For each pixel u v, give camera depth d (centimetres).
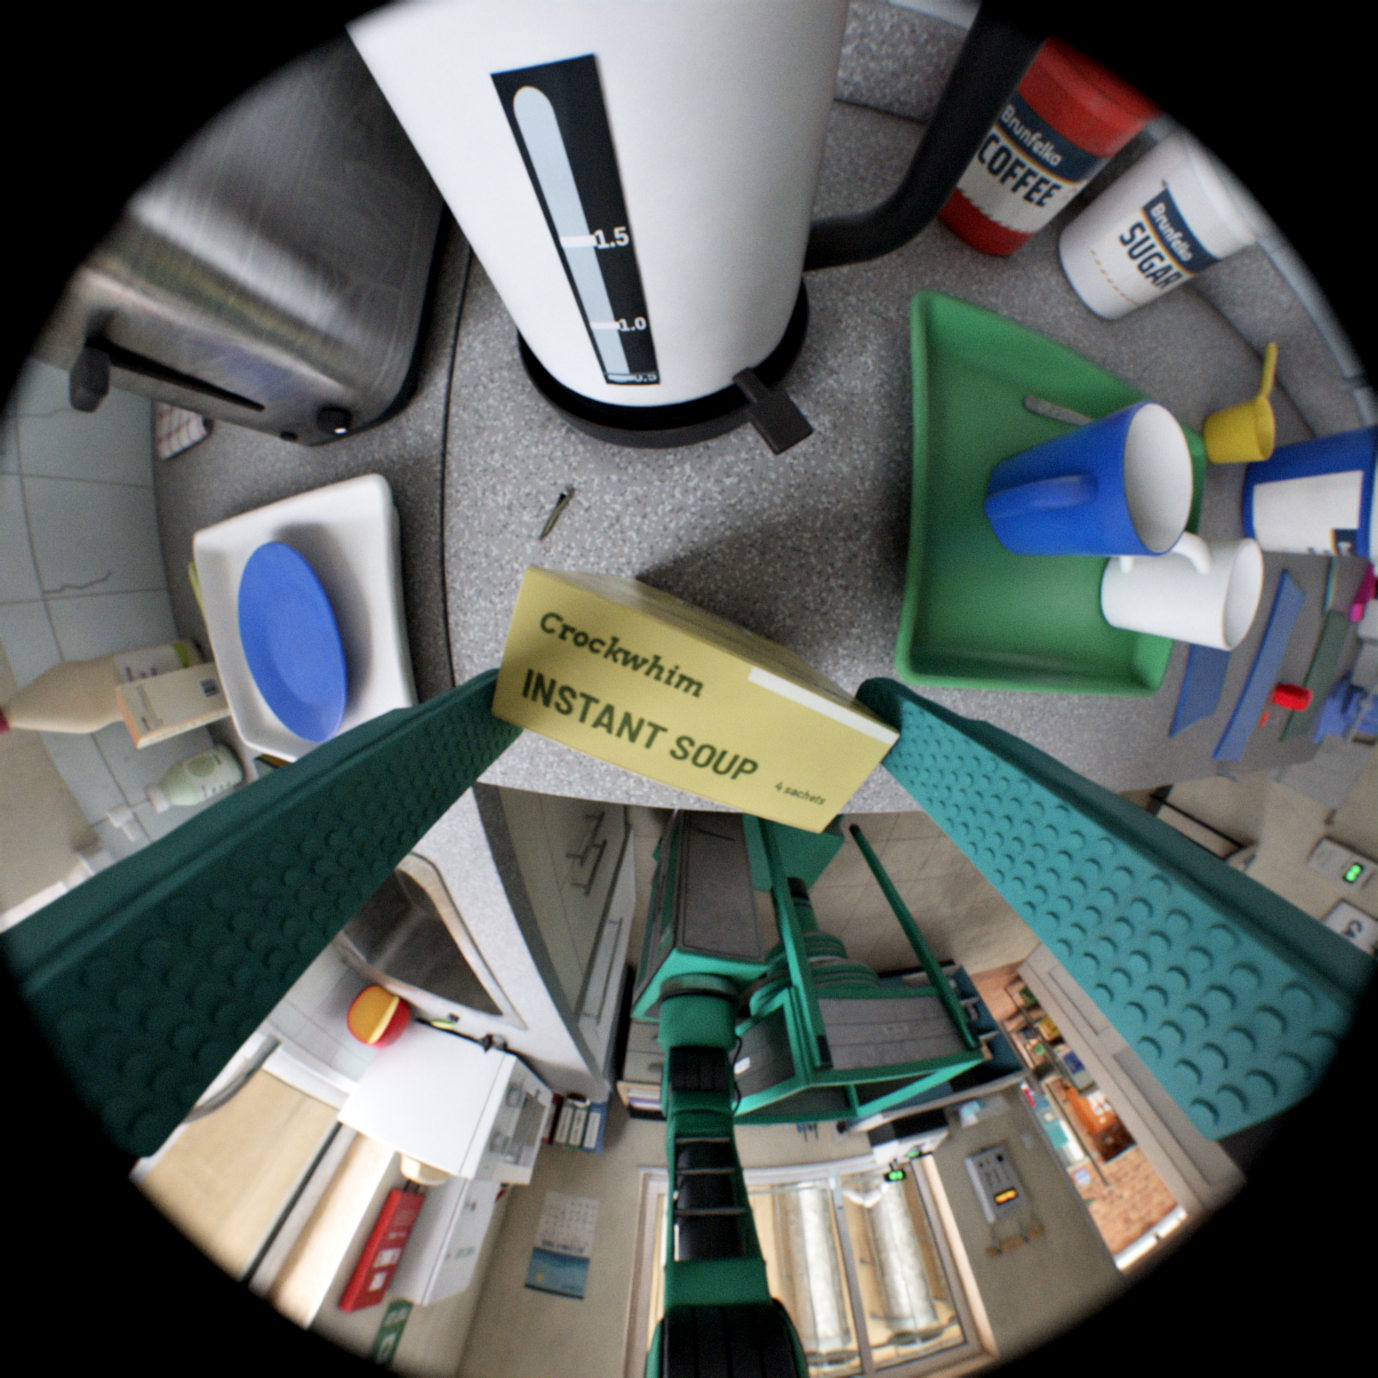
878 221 7.0
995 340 11.8
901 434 16.1
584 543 19.1
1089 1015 118.8
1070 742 22.4
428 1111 33.5
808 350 14.8
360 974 46.8
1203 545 8.8
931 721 7.1
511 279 6.7
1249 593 8.5
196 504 16.6
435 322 13.8
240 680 21.8
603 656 7.8
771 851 81.3
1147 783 24.0
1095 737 22.1
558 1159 91.2
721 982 52.3
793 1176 92.6
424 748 5.8
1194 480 11.7
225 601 19.3
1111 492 8.4
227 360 5.7
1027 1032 216.9
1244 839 69.4
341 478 17.2
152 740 15.0
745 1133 111.7
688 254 6.0
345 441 16.3
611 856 97.9
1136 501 10.1
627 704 8.1
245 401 8.2
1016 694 21.1
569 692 8.1
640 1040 128.4
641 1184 88.0
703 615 14.9
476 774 7.7
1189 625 11.1
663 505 18.4
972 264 11.1
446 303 13.3
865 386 15.3
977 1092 89.8
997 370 13.5
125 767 15.1
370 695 22.6
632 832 130.8
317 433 13.8
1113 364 11.7
